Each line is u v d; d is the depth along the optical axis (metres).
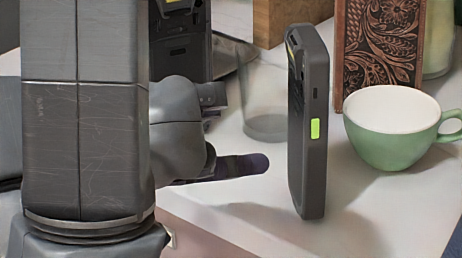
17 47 1.411
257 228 1.025
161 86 0.838
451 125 1.180
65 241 0.611
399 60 1.179
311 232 1.017
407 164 1.089
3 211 0.726
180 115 0.823
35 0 0.587
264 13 1.319
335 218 1.036
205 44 1.117
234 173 0.966
